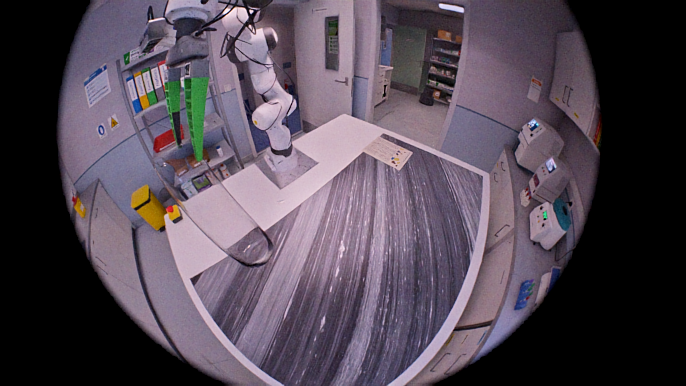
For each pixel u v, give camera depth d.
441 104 4.194
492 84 1.021
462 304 0.239
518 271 0.196
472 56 1.068
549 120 0.585
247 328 0.233
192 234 0.514
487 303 0.223
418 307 0.301
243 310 0.295
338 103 2.117
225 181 0.826
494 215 0.777
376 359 0.141
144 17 0.616
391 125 3.143
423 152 1.039
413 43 4.050
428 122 3.260
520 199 0.535
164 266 0.735
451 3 0.961
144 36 0.094
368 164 0.964
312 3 1.691
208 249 0.478
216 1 0.165
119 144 0.772
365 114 2.210
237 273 0.422
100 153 0.525
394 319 0.282
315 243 0.572
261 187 0.812
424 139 2.726
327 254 0.532
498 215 0.715
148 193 1.007
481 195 0.670
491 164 1.241
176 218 0.533
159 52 0.741
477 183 0.749
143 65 0.837
